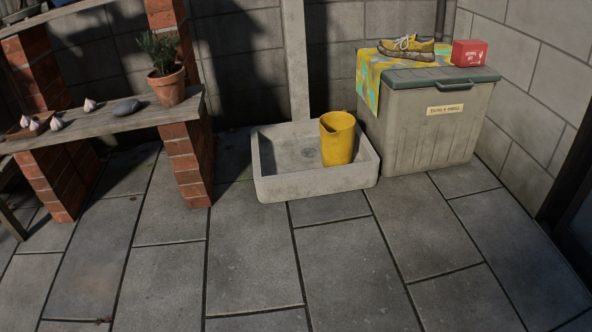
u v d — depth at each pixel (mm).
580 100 710
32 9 896
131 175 1406
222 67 1479
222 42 1406
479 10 1102
